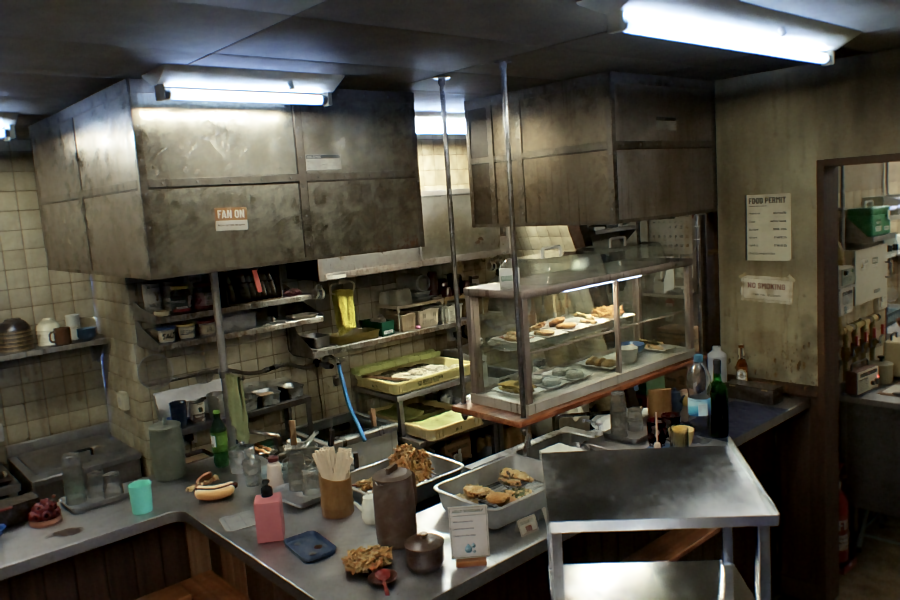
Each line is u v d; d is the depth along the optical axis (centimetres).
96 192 275.3
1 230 380.2
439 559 199.7
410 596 188.2
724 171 345.3
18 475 369.8
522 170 332.2
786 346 334.7
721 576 196.0
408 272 482.9
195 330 387.5
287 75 247.4
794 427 337.2
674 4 180.4
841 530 364.5
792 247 326.6
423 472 266.5
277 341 422.8
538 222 329.9
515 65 265.6
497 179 345.0
